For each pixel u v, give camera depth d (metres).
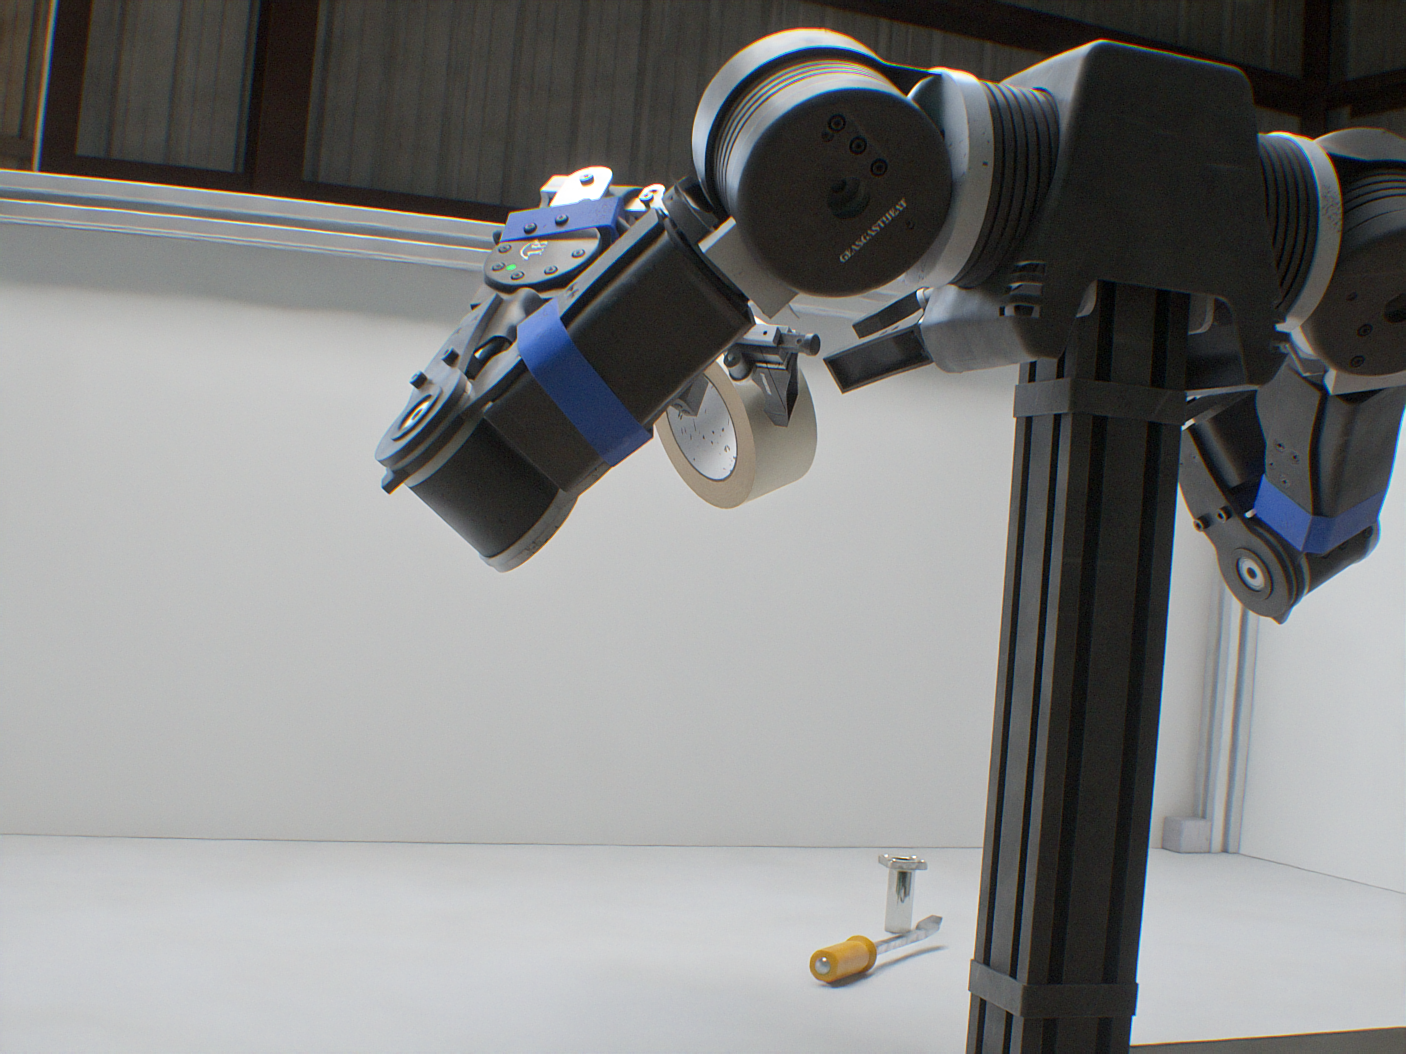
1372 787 2.027
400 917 1.484
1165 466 0.970
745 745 1.997
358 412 1.806
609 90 9.165
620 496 1.920
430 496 0.961
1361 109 10.791
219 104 8.380
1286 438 1.113
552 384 0.929
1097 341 0.953
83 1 7.886
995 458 2.090
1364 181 0.995
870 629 2.045
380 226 1.760
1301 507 1.132
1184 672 2.215
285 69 8.200
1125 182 0.923
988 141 0.904
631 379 0.934
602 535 1.915
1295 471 1.121
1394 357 1.031
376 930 1.426
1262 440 1.166
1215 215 0.941
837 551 2.022
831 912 1.653
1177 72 0.928
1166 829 2.210
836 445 2.012
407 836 1.859
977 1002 1.016
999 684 1.011
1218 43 10.720
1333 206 0.967
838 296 0.923
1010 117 0.919
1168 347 0.965
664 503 1.939
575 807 1.927
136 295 1.712
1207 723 2.217
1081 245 0.918
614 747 1.938
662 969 1.370
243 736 1.786
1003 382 2.087
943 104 0.928
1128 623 0.969
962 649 2.092
